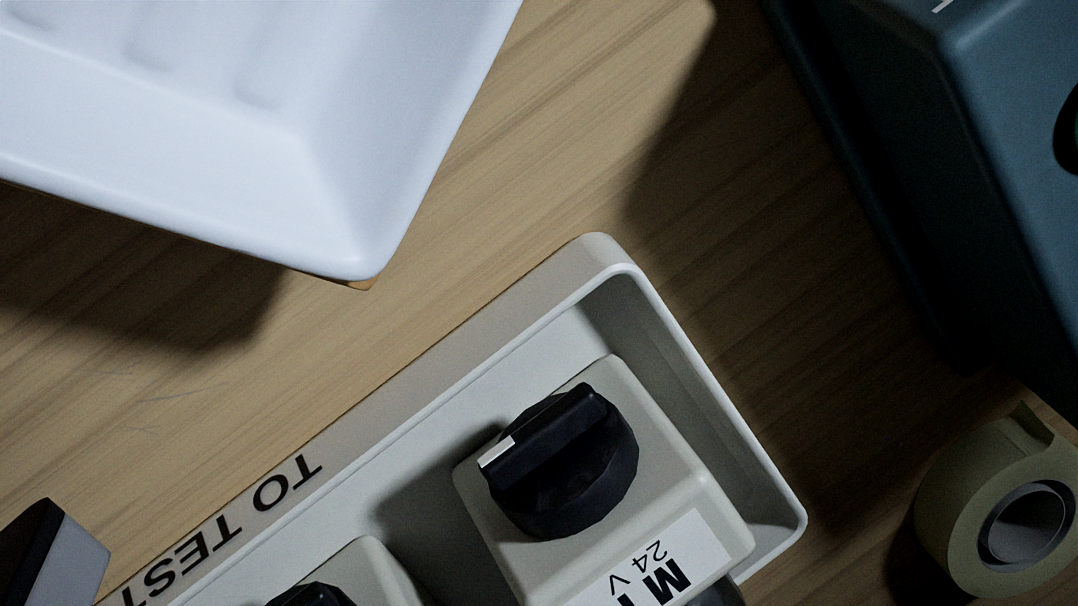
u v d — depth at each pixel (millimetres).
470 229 409
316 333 408
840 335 471
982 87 342
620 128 410
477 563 459
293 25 340
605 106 406
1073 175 363
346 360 415
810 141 433
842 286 462
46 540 128
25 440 395
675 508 392
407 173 341
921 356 486
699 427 464
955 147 364
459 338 415
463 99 335
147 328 391
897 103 381
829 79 408
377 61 345
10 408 389
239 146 344
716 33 407
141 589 416
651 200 424
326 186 351
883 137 411
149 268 384
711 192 430
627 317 435
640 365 445
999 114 347
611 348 439
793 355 468
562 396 400
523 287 415
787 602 519
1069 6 339
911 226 441
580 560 392
